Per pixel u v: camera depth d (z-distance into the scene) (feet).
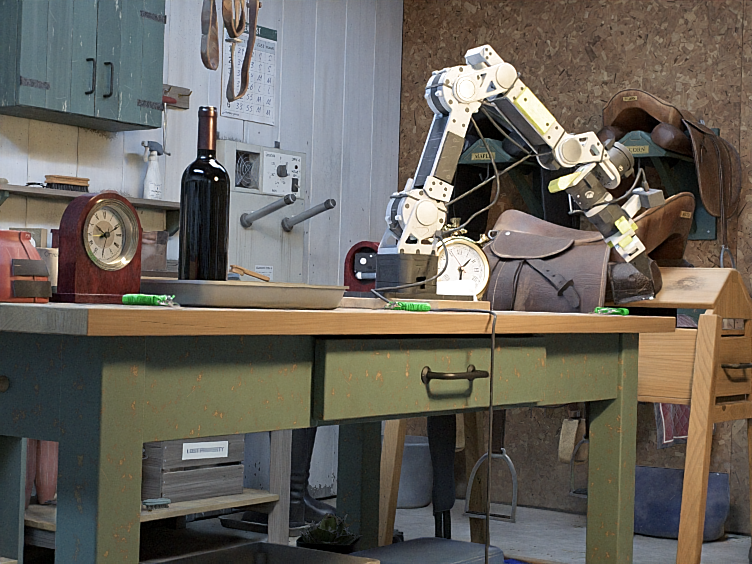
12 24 13.022
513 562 11.068
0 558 12.323
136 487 5.079
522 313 7.788
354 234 18.540
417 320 6.304
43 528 12.496
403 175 19.304
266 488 17.145
